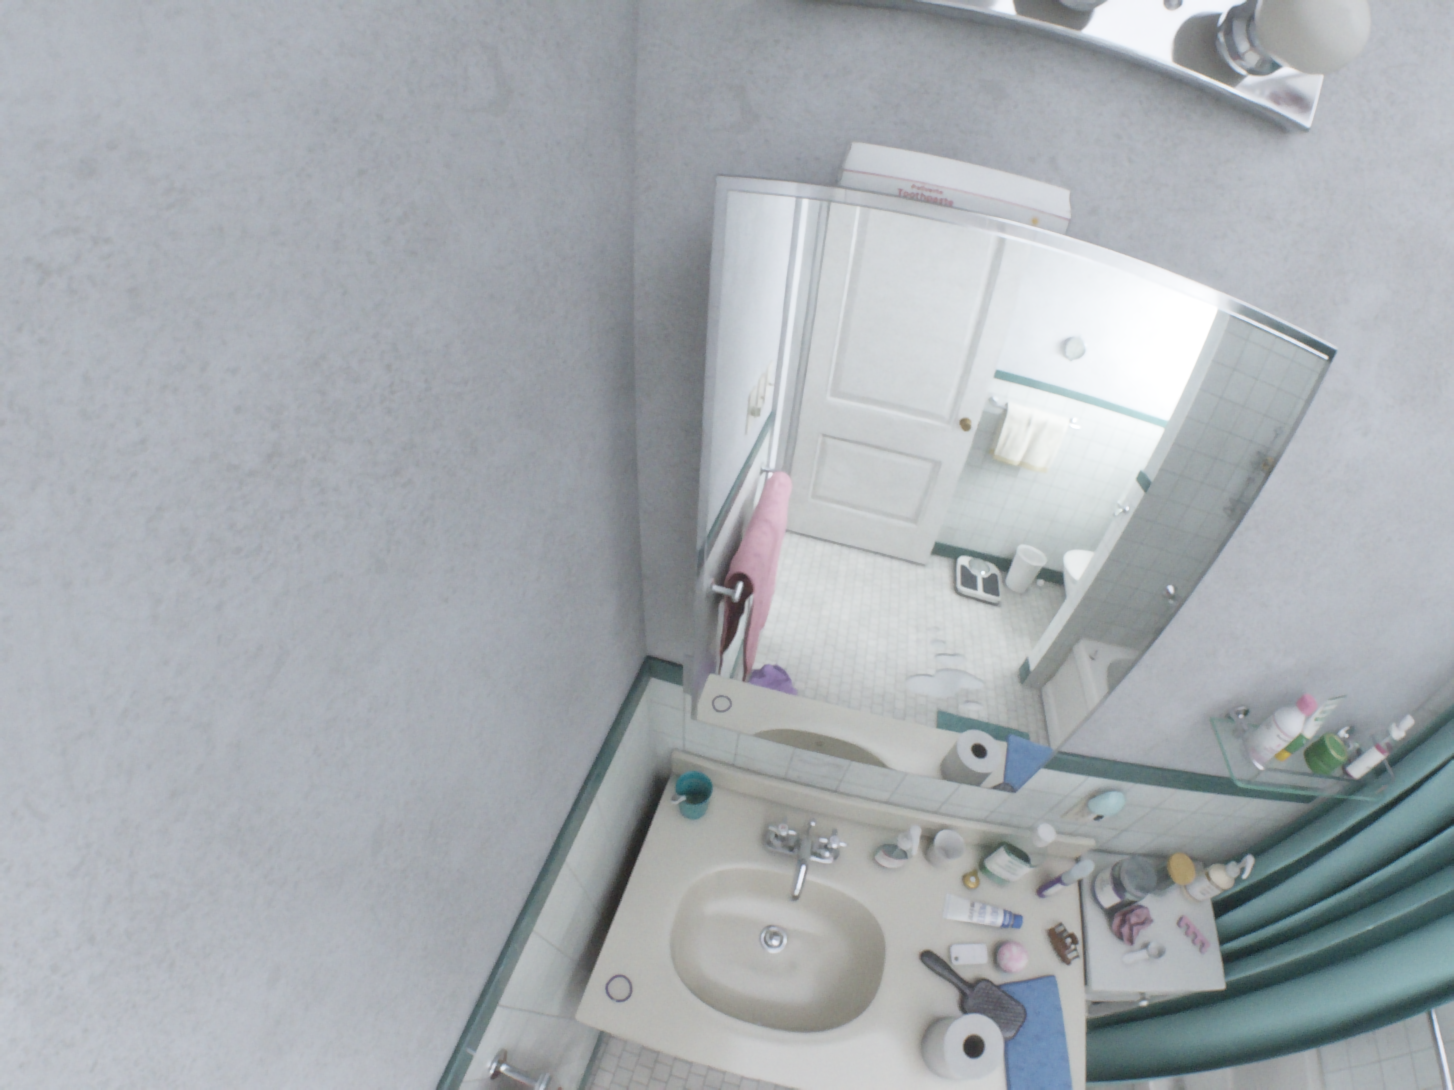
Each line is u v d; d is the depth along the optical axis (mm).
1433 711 442
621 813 895
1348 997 372
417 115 194
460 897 398
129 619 127
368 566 257
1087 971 719
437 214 235
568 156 327
